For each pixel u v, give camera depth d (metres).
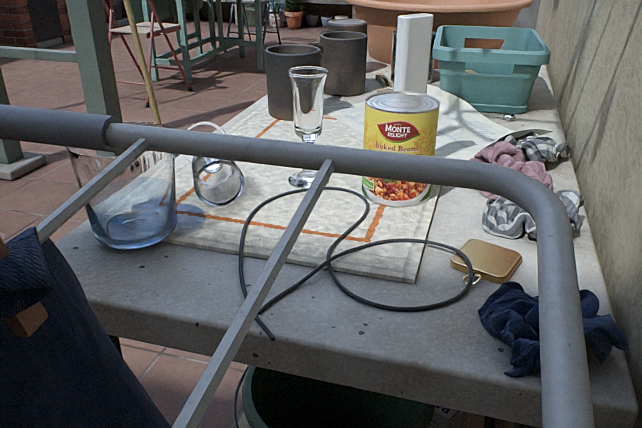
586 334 0.354
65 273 0.226
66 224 2.230
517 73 0.845
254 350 0.415
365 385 0.399
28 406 0.219
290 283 0.463
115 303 0.438
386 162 0.233
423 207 0.579
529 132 0.741
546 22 1.445
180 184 0.627
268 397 0.784
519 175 0.217
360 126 0.809
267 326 0.413
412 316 0.425
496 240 0.528
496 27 1.019
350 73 0.949
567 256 0.178
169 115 3.511
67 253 0.504
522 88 0.857
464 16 1.073
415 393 0.389
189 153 0.259
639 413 0.377
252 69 4.641
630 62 0.531
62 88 4.076
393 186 0.568
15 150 2.677
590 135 0.672
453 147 0.735
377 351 0.390
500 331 0.396
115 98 2.403
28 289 0.188
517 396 0.366
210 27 5.007
